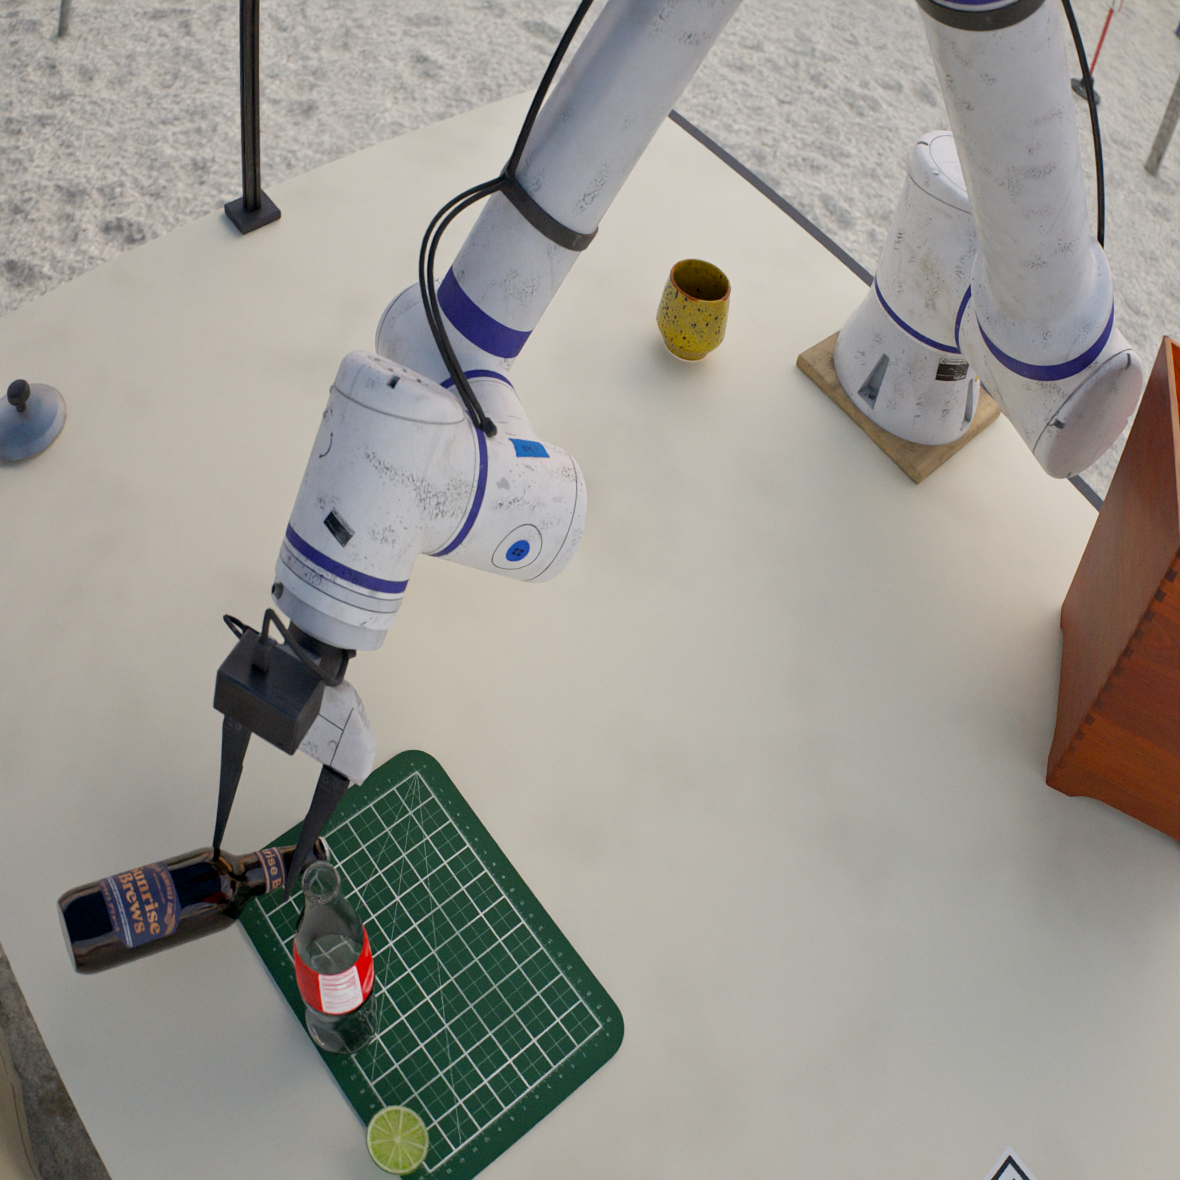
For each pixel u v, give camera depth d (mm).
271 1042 807
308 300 1294
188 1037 794
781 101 3631
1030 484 1323
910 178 1167
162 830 890
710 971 904
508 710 1019
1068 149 793
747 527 1195
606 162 823
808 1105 846
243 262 1319
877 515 1240
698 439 1260
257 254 1331
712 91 3579
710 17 766
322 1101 788
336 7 3580
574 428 1237
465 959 874
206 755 938
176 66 3238
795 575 1168
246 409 1178
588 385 1281
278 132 3061
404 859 915
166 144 2967
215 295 1277
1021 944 955
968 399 1306
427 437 767
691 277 1328
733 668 1086
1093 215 3678
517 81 3408
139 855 873
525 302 886
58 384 1158
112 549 1044
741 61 3763
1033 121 753
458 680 1028
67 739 918
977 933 957
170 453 1126
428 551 834
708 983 897
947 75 758
